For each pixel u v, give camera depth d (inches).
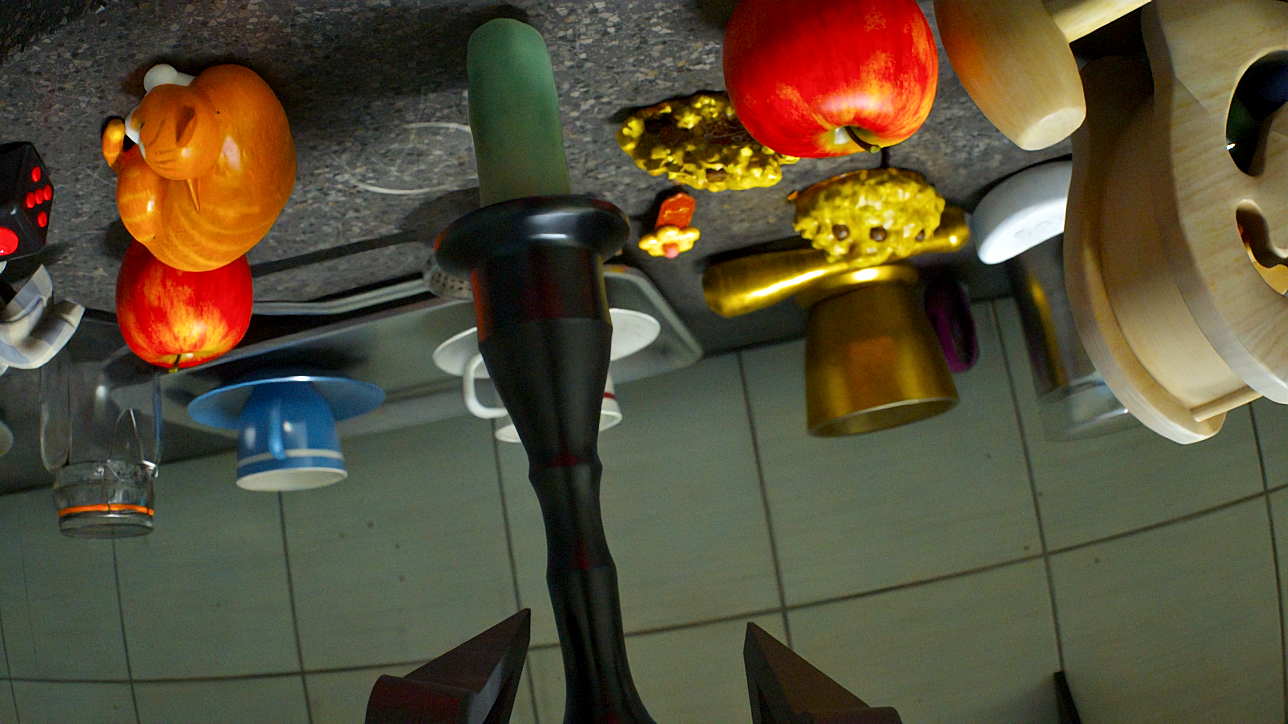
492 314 11.70
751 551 30.93
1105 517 29.01
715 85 15.84
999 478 29.93
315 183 16.73
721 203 20.61
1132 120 15.32
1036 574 29.11
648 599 31.21
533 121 12.36
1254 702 26.57
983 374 30.66
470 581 32.36
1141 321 14.13
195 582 34.23
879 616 29.79
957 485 30.14
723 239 22.64
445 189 17.92
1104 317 14.65
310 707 32.48
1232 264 12.19
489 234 11.55
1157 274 13.46
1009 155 20.17
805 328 31.16
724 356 32.32
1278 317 12.12
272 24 12.12
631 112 16.31
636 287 24.29
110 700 34.01
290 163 13.73
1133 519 28.81
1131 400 14.70
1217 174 12.54
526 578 32.05
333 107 14.48
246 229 13.79
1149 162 13.75
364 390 27.28
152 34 11.59
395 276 21.58
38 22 10.93
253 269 19.77
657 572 31.33
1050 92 12.01
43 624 35.28
